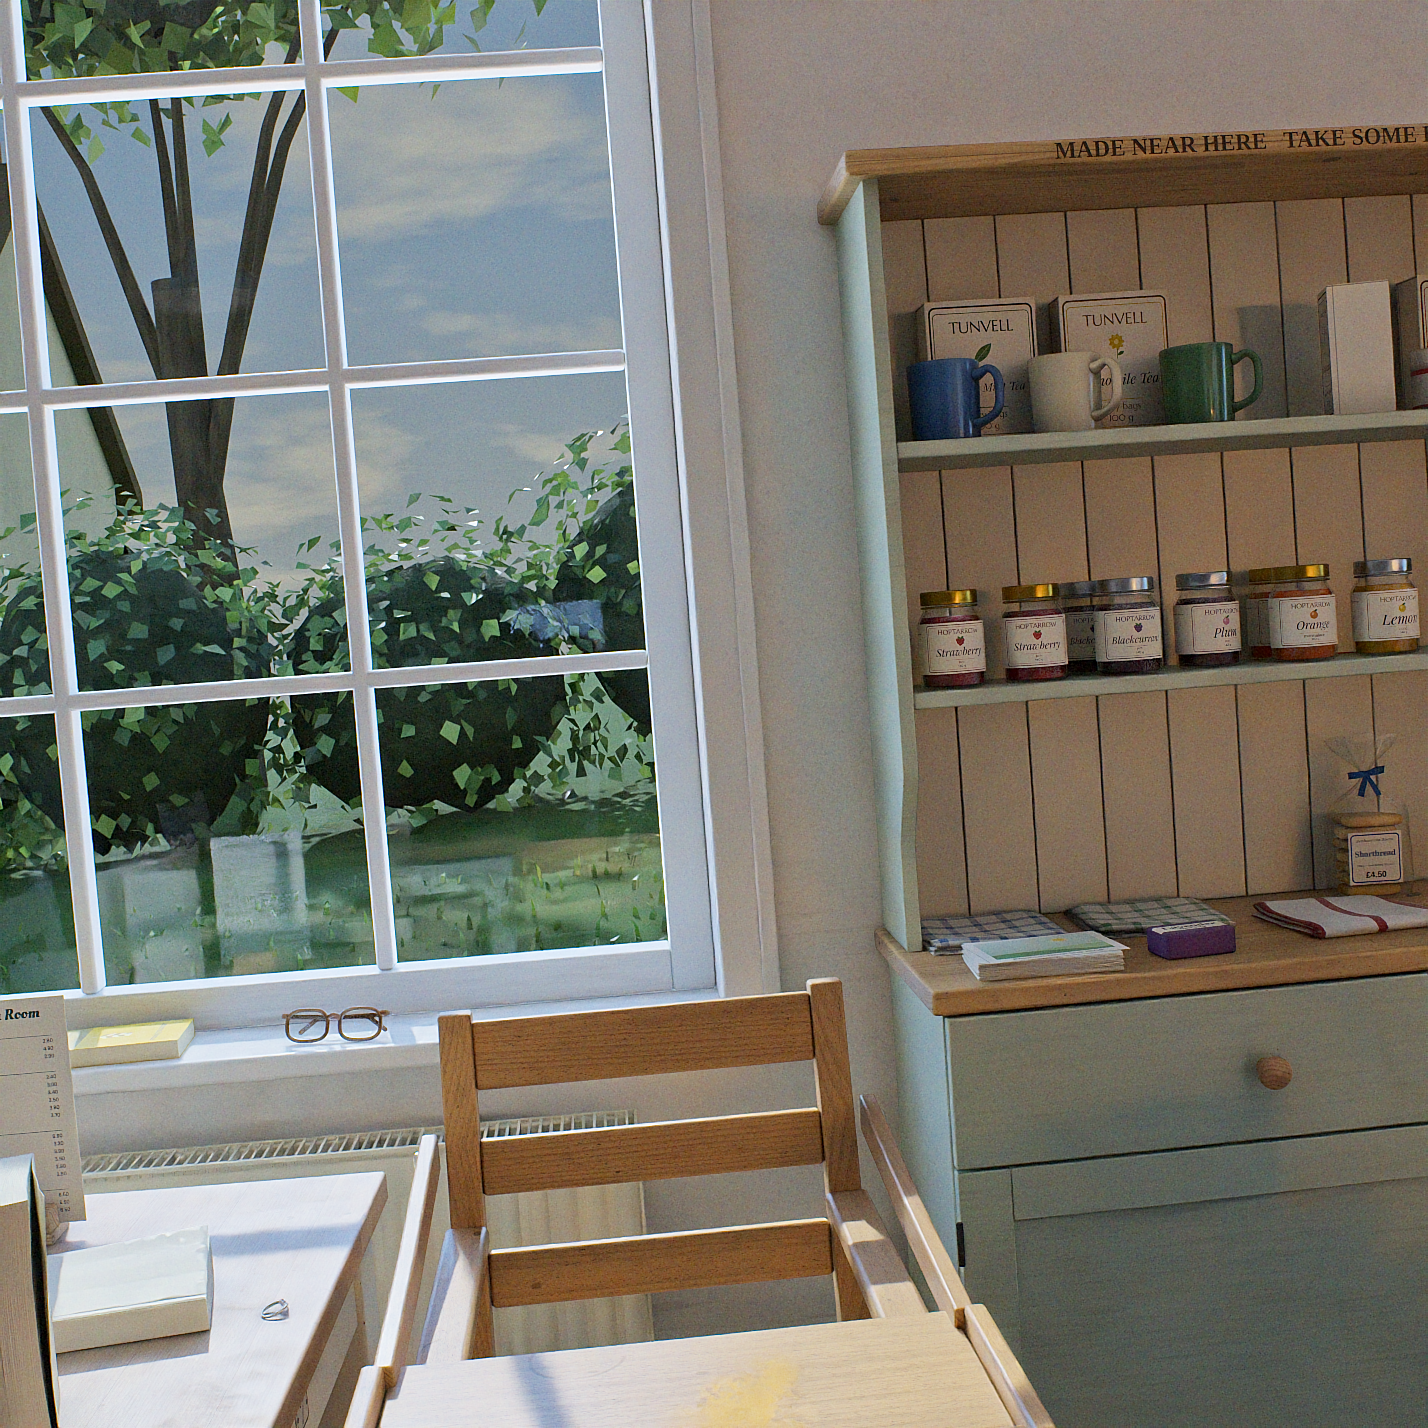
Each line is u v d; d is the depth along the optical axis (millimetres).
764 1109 2038
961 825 2026
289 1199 1583
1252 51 2018
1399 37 2029
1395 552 2047
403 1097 2008
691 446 1975
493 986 2120
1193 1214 1715
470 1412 1091
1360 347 1876
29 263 2051
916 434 1870
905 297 1992
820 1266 1521
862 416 1898
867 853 2032
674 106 1955
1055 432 1817
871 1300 1275
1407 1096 1716
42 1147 1516
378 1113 2007
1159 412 1956
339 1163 1888
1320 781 2054
